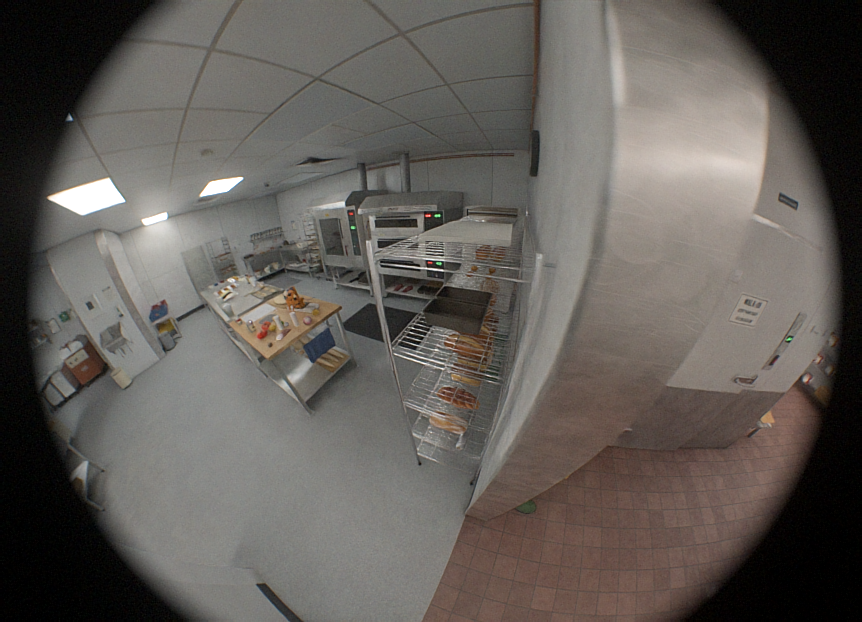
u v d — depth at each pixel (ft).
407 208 8.697
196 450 3.517
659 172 0.325
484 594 1.733
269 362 6.905
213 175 5.480
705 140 0.211
